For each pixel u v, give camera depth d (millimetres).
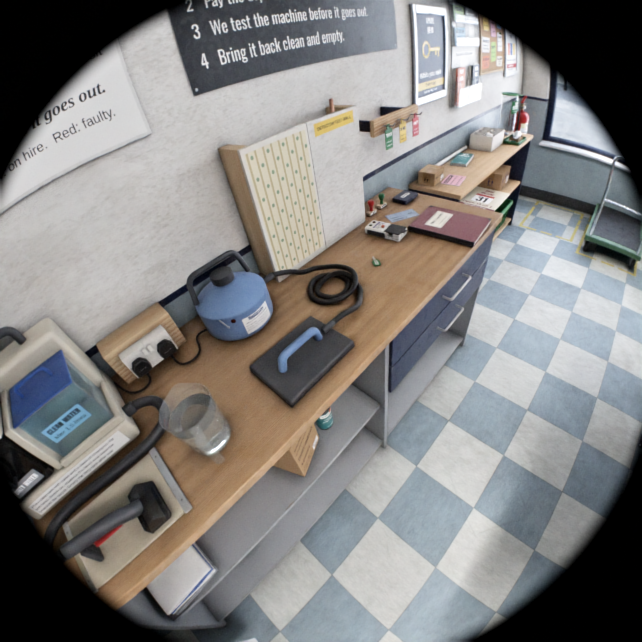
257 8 731
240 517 978
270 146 854
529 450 1340
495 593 982
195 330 1008
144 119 686
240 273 951
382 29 1068
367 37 1040
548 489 1204
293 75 923
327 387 772
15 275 627
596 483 1158
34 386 584
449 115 1698
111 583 510
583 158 2373
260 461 666
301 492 1009
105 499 637
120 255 801
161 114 717
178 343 958
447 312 1223
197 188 878
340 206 1181
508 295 2055
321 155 1003
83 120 590
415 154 1615
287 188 964
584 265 2140
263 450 683
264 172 879
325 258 1182
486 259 1346
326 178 1065
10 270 613
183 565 829
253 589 1089
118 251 793
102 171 681
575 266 2149
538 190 2865
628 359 1535
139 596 741
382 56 1141
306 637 992
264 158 859
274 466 1087
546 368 1618
